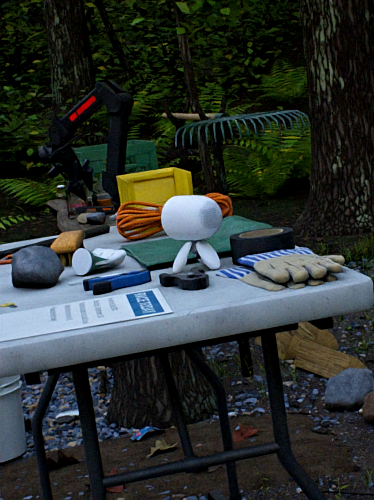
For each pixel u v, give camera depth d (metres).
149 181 2.830
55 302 1.899
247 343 4.076
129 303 1.785
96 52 14.639
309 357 4.035
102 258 2.125
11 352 1.613
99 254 2.185
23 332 1.679
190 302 1.734
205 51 14.636
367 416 3.338
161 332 1.652
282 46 14.413
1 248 2.718
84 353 1.633
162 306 1.723
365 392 3.534
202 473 3.128
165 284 1.889
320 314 1.696
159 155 8.956
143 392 3.648
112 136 3.633
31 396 4.211
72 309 1.804
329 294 1.696
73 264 2.143
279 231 2.038
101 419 3.773
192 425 3.568
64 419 3.814
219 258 2.109
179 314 1.660
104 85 3.601
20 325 1.735
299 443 3.259
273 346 1.823
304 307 1.690
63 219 3.913
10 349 1.613
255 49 14.715
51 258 2.089
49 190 8.485
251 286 1.792
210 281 1.887
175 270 2.006
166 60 14.534
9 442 3.495
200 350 3.733
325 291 1.695
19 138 9.628
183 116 4.471
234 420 3.558
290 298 1.685
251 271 1.884
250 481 3.023
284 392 3.777
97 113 10.984
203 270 1.909
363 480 2.913
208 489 3.008
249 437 3.374
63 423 3.820
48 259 2.074
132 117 11.487
